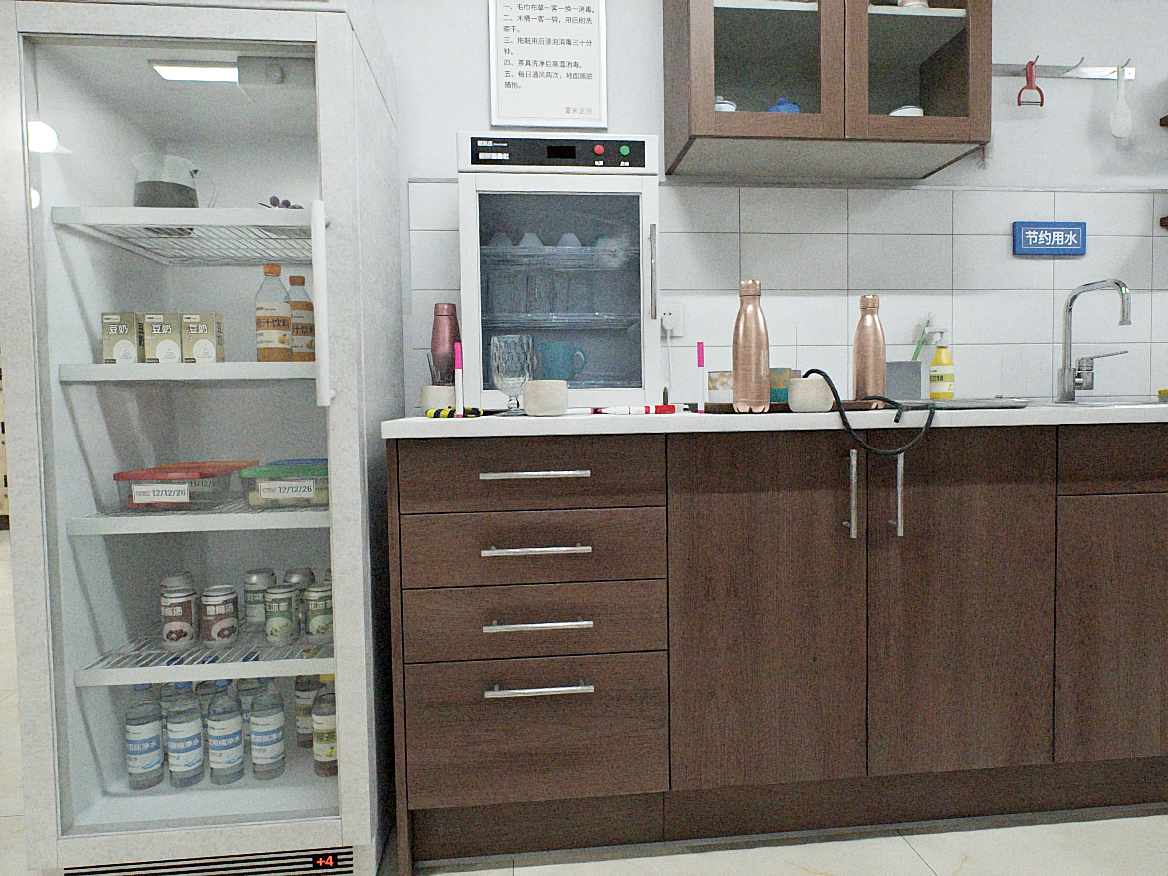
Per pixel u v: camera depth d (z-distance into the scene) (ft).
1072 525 4.905
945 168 6.632
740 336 4.619
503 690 4.431
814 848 4.887
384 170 5.347
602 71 6.229
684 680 4.670
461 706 4.529
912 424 4.619
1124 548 4.952
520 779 4.587
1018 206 6.692
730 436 4.635
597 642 4.601
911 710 4.841
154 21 4.066
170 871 4.376
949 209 6.624
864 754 4.819
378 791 4.647
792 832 5.009
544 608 4.557
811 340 6.542
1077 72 6.711
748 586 4.688
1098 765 5.236
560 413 4.506
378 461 4.878
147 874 4.361
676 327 6.379
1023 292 6.732
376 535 4.756
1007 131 6.678
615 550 4.589
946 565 4.823
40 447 4.109
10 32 3.992
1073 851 4.810
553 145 5.119
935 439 4.778
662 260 6.372
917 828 5.093
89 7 4.029
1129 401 6.888
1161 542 4.979
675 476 4.609
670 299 6.394
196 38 4.105
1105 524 4.930
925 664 4.837
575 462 4.539
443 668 4.508
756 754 4.741
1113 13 6.737
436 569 4.478
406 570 4.459
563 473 4.390
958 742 4.885
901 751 4.845
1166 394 6.626
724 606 4.677
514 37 6.140
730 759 4.725
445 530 4.474
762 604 4.703
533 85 6.173
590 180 5.160
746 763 4.737
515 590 4.534
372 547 4.616
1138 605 4.981
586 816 4.860
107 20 4.041
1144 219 6.826
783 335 6.513
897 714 4.831
